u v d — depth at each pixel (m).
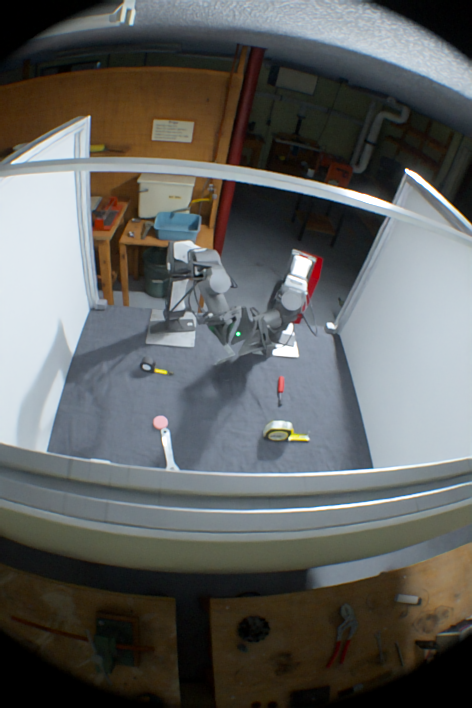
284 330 1.419
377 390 1.247
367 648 0.652
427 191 0.892
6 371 0.708
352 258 3.927
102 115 1.797
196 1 0.449
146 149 2.065
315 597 0.787
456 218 0.765
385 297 1.242
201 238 2.245
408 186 1.031
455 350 0.825
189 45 2.034
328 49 0.906
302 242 3.920
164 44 1.840
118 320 1.447
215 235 2.716
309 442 1.220
